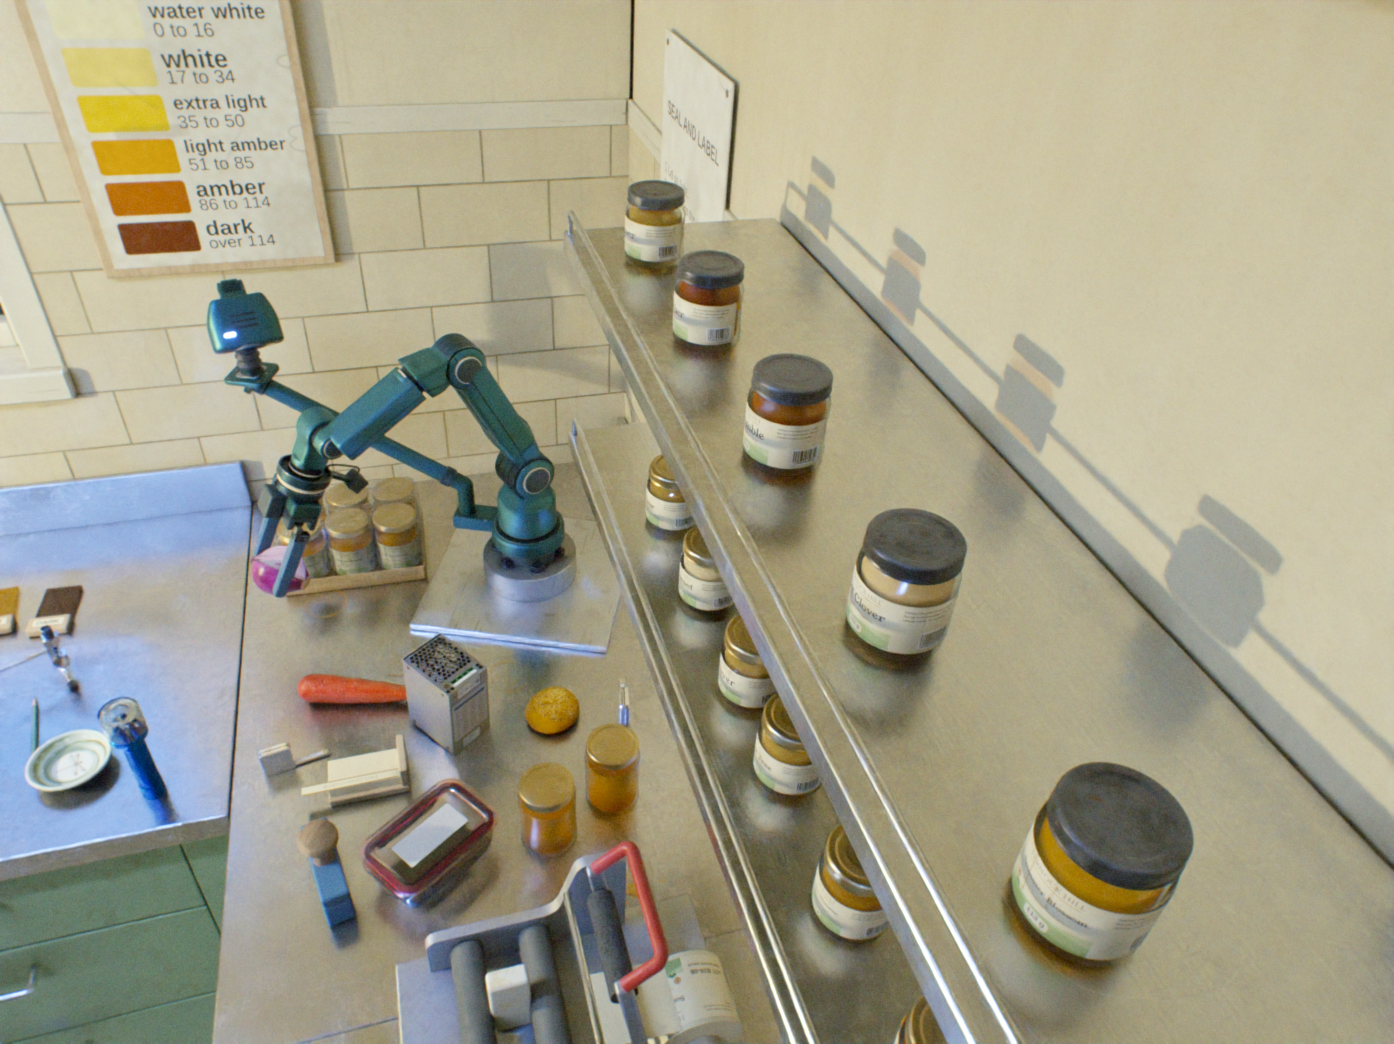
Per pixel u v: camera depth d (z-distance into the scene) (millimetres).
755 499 620
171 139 1347
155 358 1532
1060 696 501
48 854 1179
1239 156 467
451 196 1516
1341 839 441
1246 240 469
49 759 1265
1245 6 453
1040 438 645
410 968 1032
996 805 445
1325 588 453
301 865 1178
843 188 869
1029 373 647
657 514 942
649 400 709
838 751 465
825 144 891
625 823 1250
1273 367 464
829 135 881
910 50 732
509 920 1020
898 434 690
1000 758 467
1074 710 493
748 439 641
